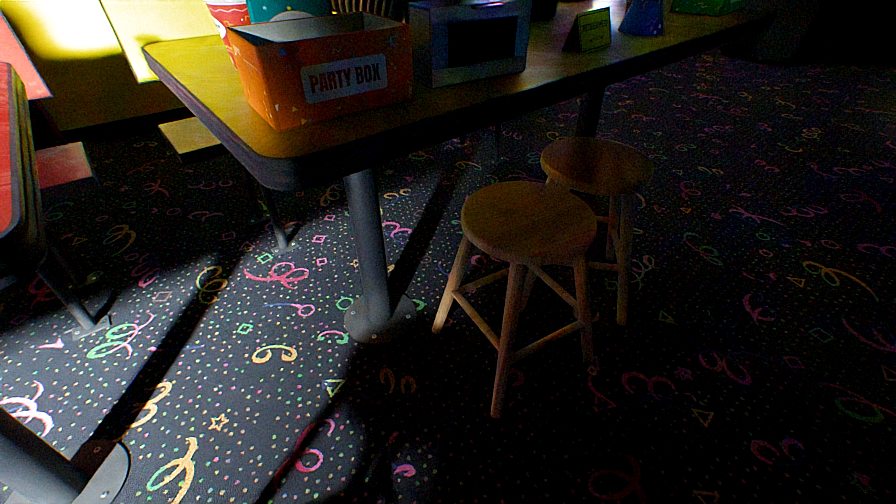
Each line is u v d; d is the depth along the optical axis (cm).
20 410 102.9
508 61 68.2
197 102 60.4
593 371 110.9
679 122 247.8
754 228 162.0
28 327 123.8
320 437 96.9
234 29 54.0
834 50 379.7
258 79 48.7
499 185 99.3
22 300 132.7
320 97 51.8
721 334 120.5
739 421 99.5
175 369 111.8
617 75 78.4
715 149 218.3
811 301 130.8
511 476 89.9
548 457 93.1
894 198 178.7
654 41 90.1
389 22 57.4
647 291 134.7
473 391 106.4
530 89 64.5
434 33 59.0
